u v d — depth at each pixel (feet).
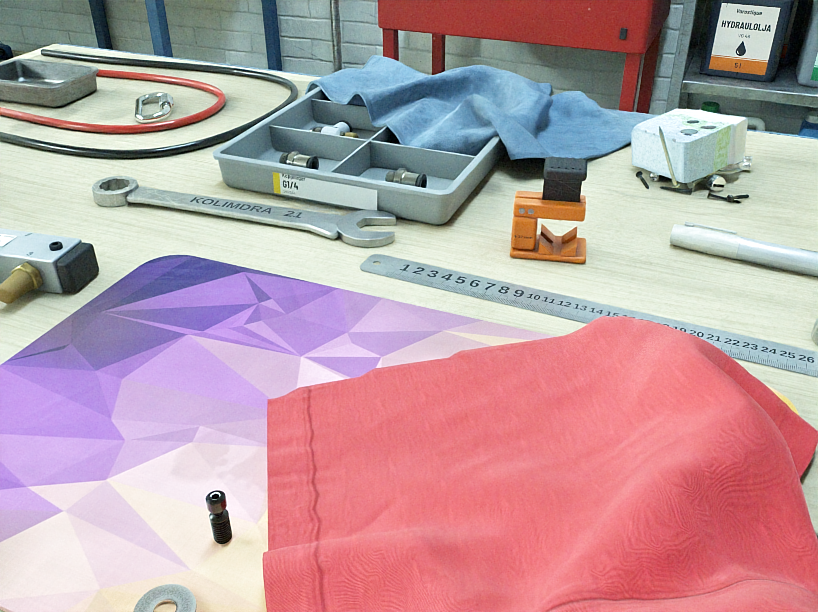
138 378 1.439
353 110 2.465
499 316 1.620
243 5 9.861
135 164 2.294
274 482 1.199
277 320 1.593
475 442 1.269
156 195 2.055
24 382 1.432
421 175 2.048
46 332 1.564
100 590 1.058
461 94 2.477
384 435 1.286
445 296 1.685
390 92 2.361
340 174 1.980
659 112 8.541
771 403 1.301
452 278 1.741
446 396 1.367
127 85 2.912
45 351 1.511
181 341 1.535
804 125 7.087
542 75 8.836
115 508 1.179
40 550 1.114
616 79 8.544
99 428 1.327
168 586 1.053
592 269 1.775
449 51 9.118
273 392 1.403
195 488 1.211
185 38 10.441
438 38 8.686
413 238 1.904
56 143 2.367
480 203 2.061
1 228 1.787
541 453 1.238
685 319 1.605
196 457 1.268
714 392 1.199
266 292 1.682
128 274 1.749
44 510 1.176
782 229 1.928
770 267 1.776
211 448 1.285
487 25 7.067
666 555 0.959
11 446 1.292
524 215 1.773
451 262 1.806
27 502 1.190
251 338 1.542
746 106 8.169
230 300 1.657
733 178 2.180
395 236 1.913
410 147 2.164
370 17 9.286
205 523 1.153
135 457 1.269
